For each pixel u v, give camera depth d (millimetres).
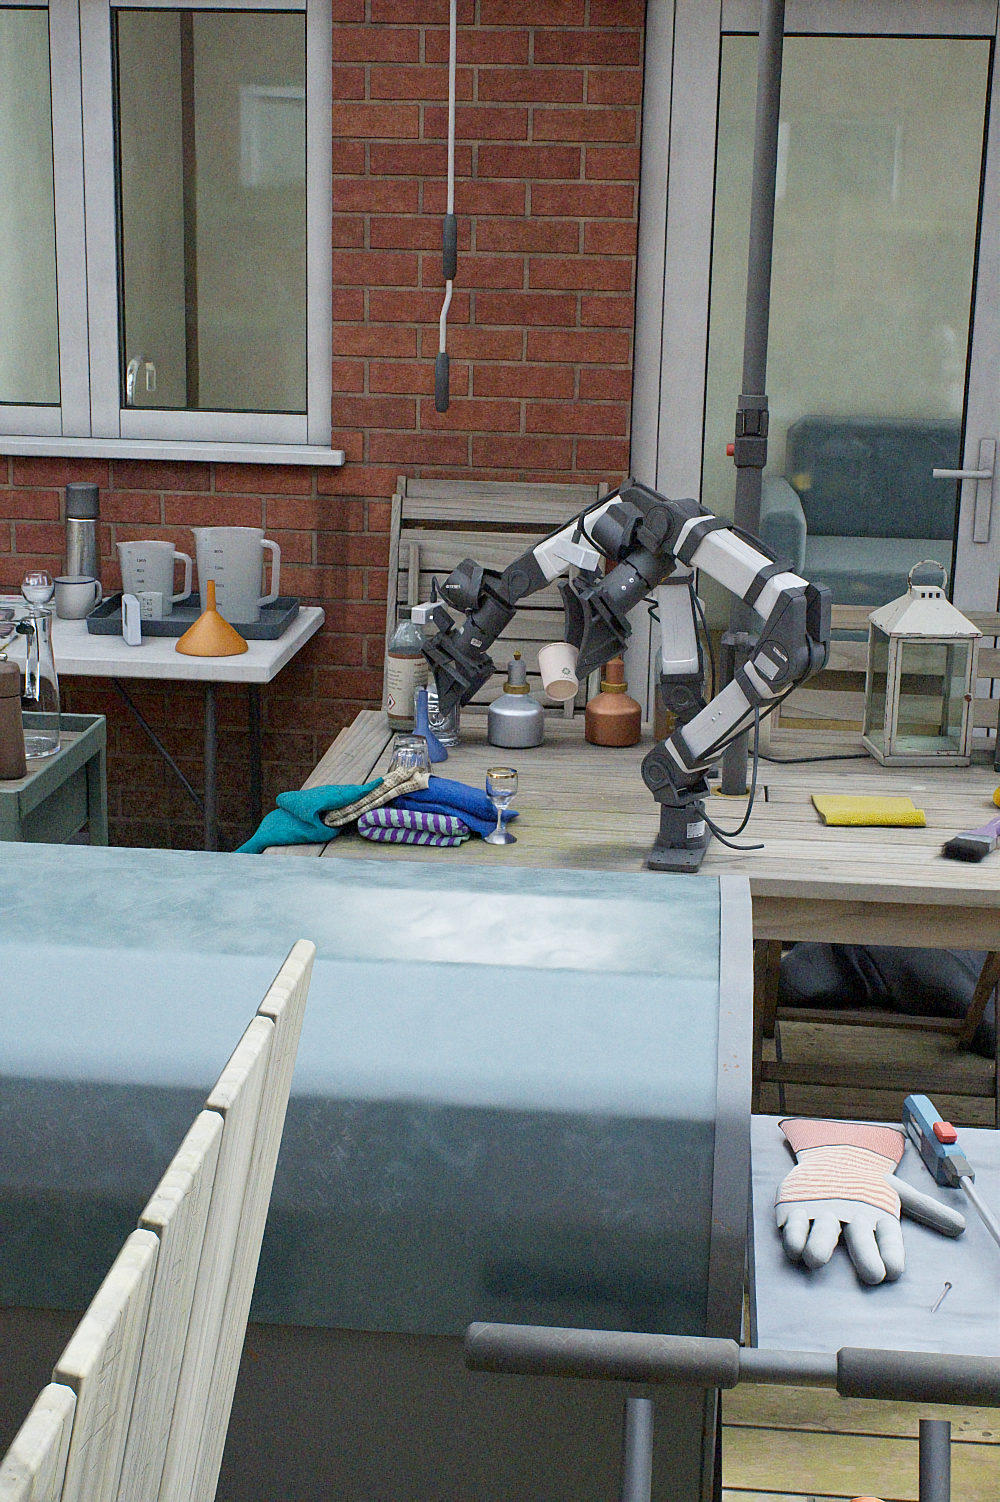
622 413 4538
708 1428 1404
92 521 4555
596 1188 1366
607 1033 1405
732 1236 1353
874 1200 1597
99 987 1445
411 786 3010
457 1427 1421
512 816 3107
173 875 1580
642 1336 1326
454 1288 1382
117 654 4164
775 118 3036
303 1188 1381
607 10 4338
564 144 4414
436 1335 1406
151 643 4271
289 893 1552
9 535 4733
